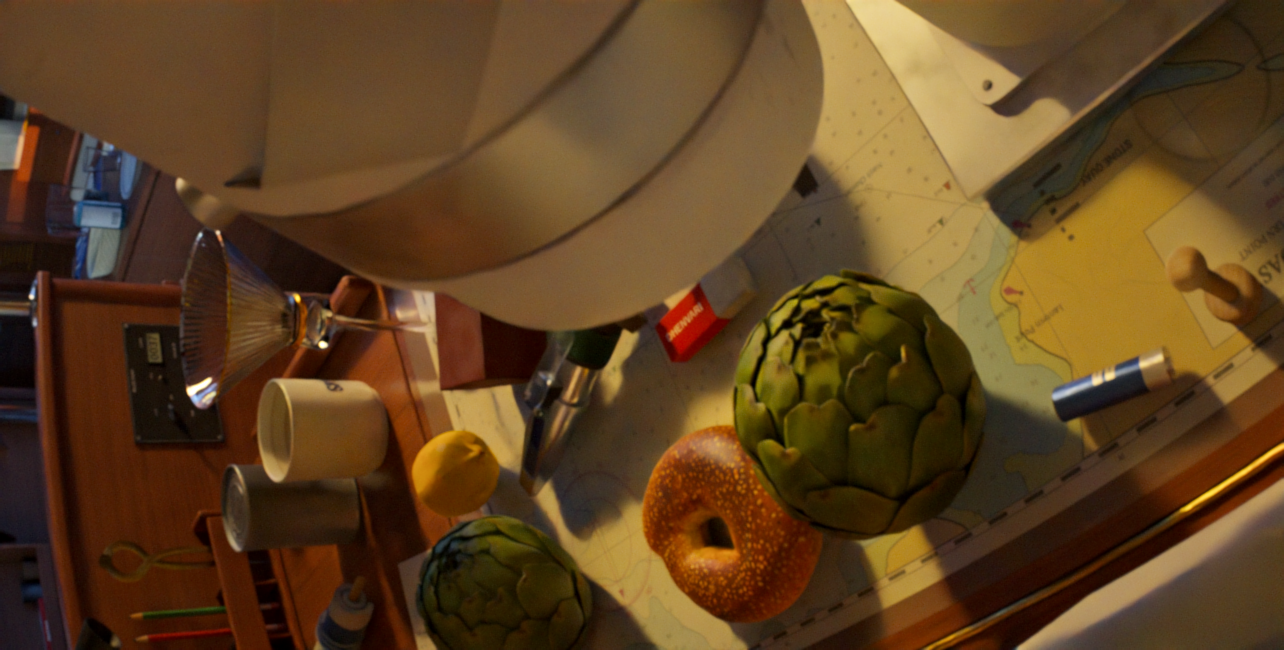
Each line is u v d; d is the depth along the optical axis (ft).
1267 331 0.897
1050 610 1.086
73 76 0.177
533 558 1.547
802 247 1.416
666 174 0.314
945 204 1.237
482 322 1.733
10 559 8.675
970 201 1.157
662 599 1.599
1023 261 1.148
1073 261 1.095
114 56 0.174
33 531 9.204
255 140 0.224
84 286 3.060
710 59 0.292
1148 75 1.013
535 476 1.743
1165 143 1.000
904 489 1.013
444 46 0.214
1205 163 0.960
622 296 0.456
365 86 0.209
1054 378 1.109
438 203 0.275
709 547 1.463
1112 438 1.044
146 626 2.556
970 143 1.153
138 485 2.824
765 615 1.344
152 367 3.107
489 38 0.221
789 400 0.992
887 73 1.309
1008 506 1.145
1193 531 0.952
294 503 2.309
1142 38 0.970
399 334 2.310
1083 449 1.072
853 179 1.351
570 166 0.282
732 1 0.289
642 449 1.651
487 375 1.719
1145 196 1.021
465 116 0.237
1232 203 0.934
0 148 11.021
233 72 0.195
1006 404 1.158
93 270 7.033
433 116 0.230
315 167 0.220
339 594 2.334
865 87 1.338
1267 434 0.891
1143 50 0.970
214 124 0.212
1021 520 1.129
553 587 1.537
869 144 1.331
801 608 1.382
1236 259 0.930
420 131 0.232
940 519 1.220
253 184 0.239
